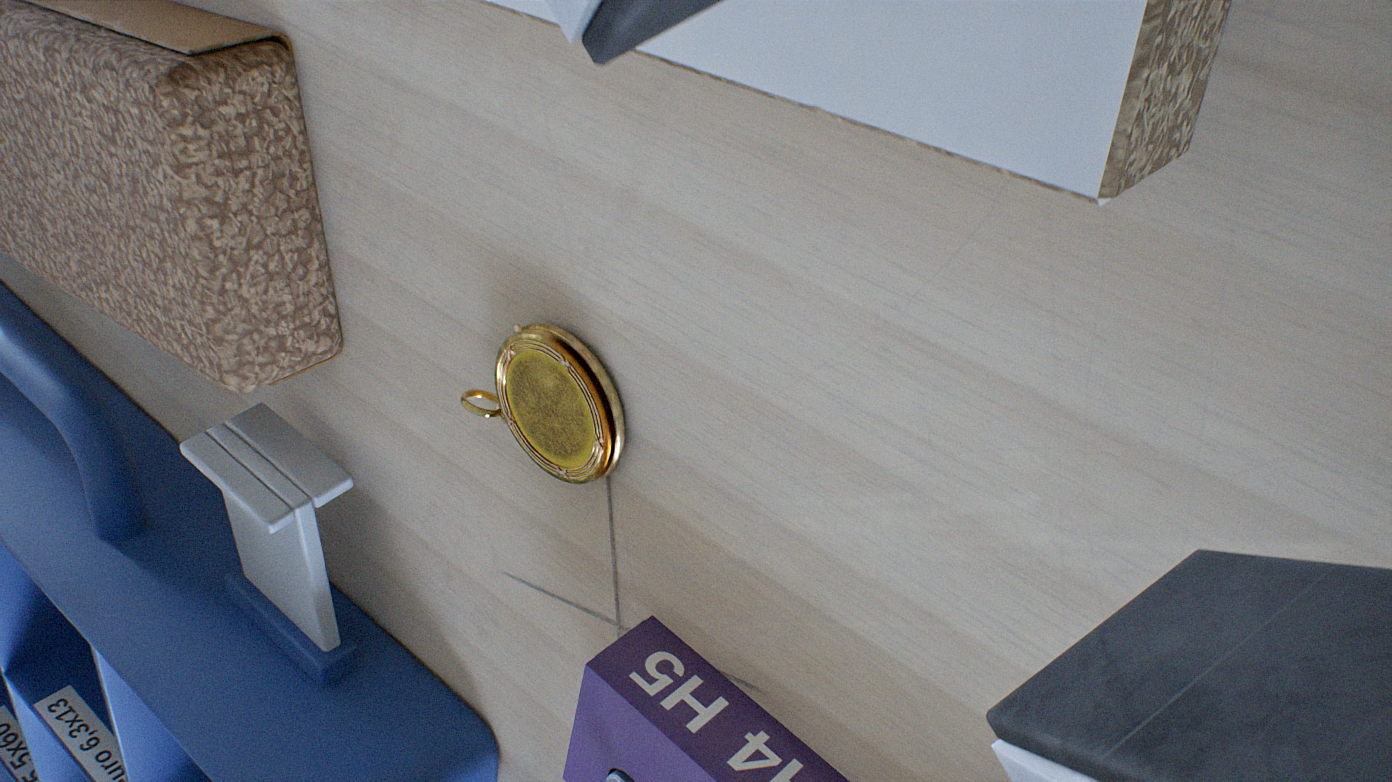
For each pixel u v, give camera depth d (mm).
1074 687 68
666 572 201
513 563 233
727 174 156
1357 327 112
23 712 377
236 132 206
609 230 176
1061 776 65
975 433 146
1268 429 121
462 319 211
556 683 241
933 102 111
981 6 105
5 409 327
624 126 166
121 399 336
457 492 237
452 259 206
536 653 241
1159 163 110
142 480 312
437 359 222
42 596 361
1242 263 117
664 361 180
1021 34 103
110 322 327
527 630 240
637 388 186
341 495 273
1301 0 104
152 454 320
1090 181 104
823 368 159
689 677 199
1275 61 107
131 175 215
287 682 268
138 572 287
